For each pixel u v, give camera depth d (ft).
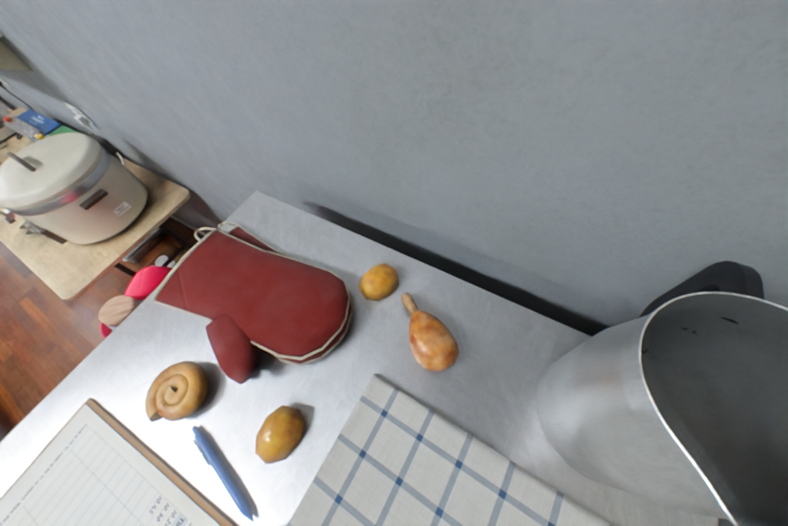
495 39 0.839
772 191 0.780
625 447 0.685
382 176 1.614
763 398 0.768
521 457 1.095
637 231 1.074
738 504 0.709
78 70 2.801
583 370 0.826
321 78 1.293
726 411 0.864
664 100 0.750
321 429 1.223
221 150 2.504
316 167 1.905
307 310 1.346
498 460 1.078
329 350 1.349
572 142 0.949
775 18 0.570
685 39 0.651
